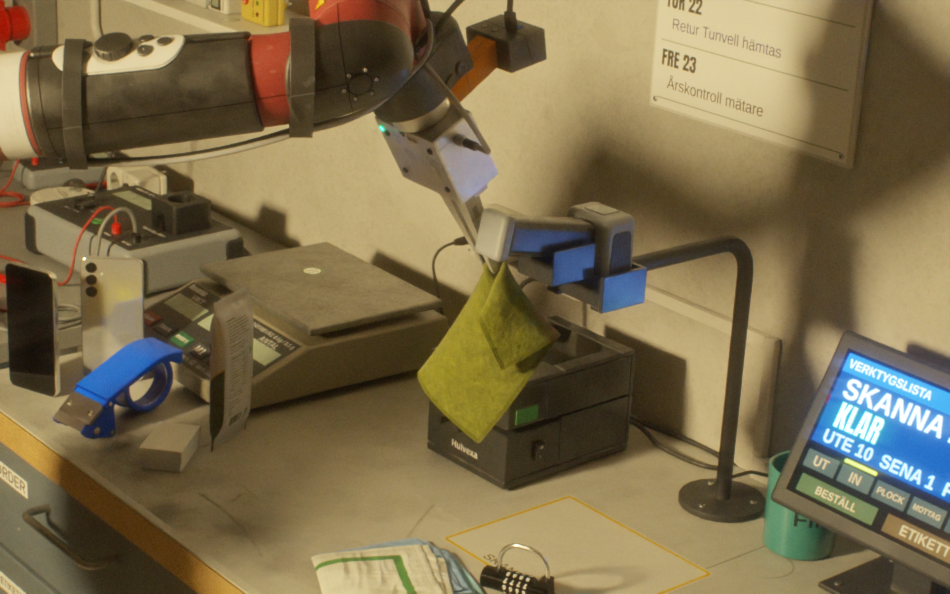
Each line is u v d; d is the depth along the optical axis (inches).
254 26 105.69
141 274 92.33
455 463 86.70
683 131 87.32
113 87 59.71
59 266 109.63
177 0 111.35
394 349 94.89
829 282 82.11
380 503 82.87
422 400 93.86
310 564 77.30
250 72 59.94
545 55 70.31
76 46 60.20
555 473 86.68
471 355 74.30
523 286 91.29
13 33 131.87
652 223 90.05
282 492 83.39
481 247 70.73
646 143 89.36
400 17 61.88
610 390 87.16
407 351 95.47
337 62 60.03
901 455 73.69
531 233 70.96
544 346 75.70
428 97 66.99
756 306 85.76
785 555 79.83
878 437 74.60
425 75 66.52
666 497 84.91
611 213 73.59
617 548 79.99
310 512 81.70
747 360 86.83
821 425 76.53
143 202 111.93
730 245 79.17
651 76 87.72
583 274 72.89
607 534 81.16
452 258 102.73
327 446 88.17
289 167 113.60
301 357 91.37
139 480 83.79
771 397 85.63
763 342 85.14
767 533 80.41
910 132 77.25
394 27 60.96
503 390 74.36
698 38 84.93
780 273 84.25
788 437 85.71
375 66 60.45
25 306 90.95
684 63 85.90
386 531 80.39
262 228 117.23
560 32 92.62
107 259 92.02
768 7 81.39
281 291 96.21
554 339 75.32
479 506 83.09
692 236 88.12
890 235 79.03
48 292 89.92
